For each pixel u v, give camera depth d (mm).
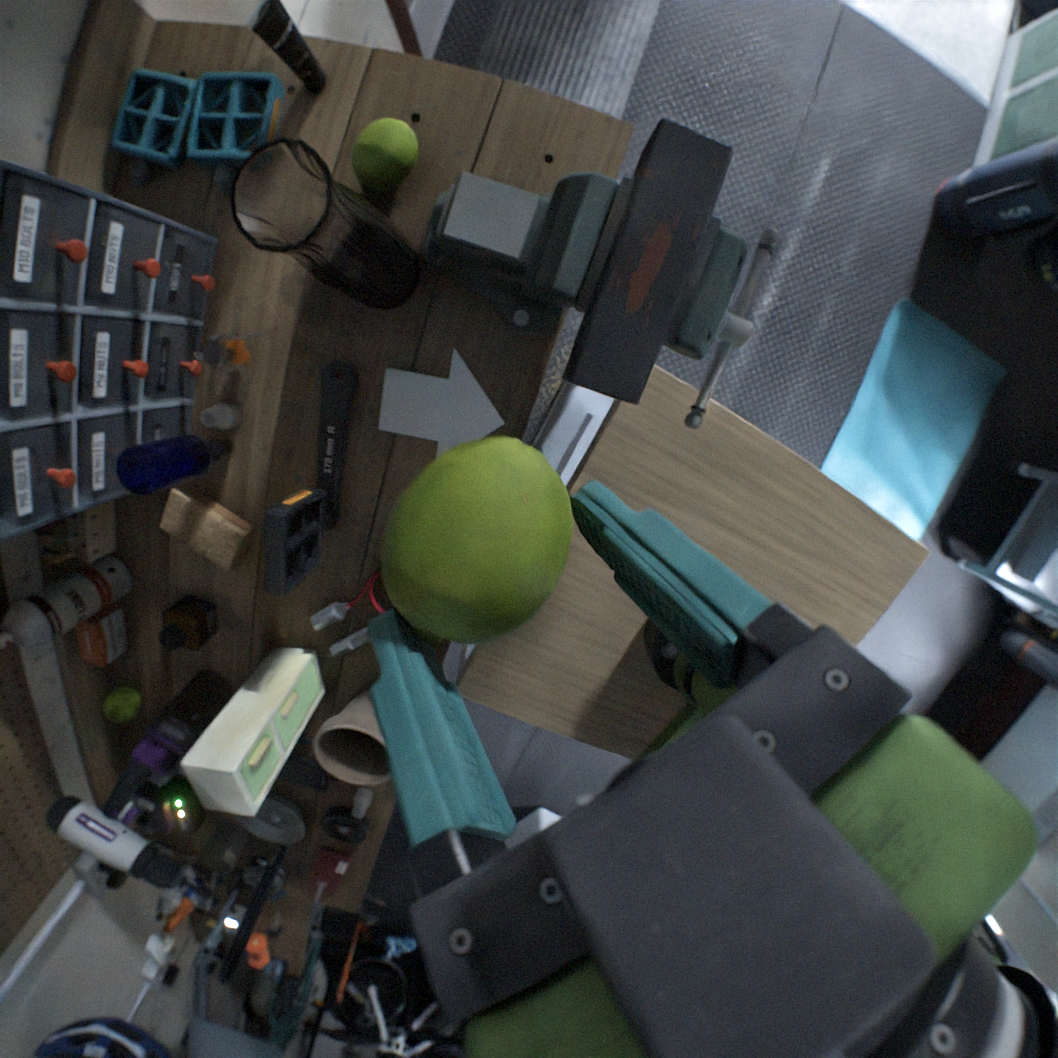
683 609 97
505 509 107
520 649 607
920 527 1406
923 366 1206
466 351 429
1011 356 1172
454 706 124
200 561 522
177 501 463
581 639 599
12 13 189
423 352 430
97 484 345
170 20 301
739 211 1091
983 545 1430
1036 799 1277
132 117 329
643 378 307
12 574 419
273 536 370
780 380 1256
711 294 294
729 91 970
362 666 572
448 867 74
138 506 498
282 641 562
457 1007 52
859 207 1058
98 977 670
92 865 602
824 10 849
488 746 1816
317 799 683
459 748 105
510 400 445
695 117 1004
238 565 511
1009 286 1081
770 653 80
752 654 86
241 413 451
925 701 1719
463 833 81
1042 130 712
